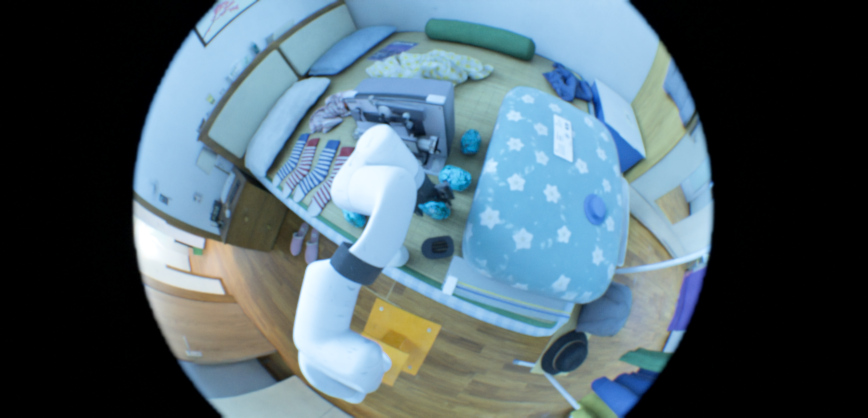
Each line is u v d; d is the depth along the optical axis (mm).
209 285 932
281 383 607
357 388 215
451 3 717
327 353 178
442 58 680
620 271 483
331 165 689
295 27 631
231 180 805
